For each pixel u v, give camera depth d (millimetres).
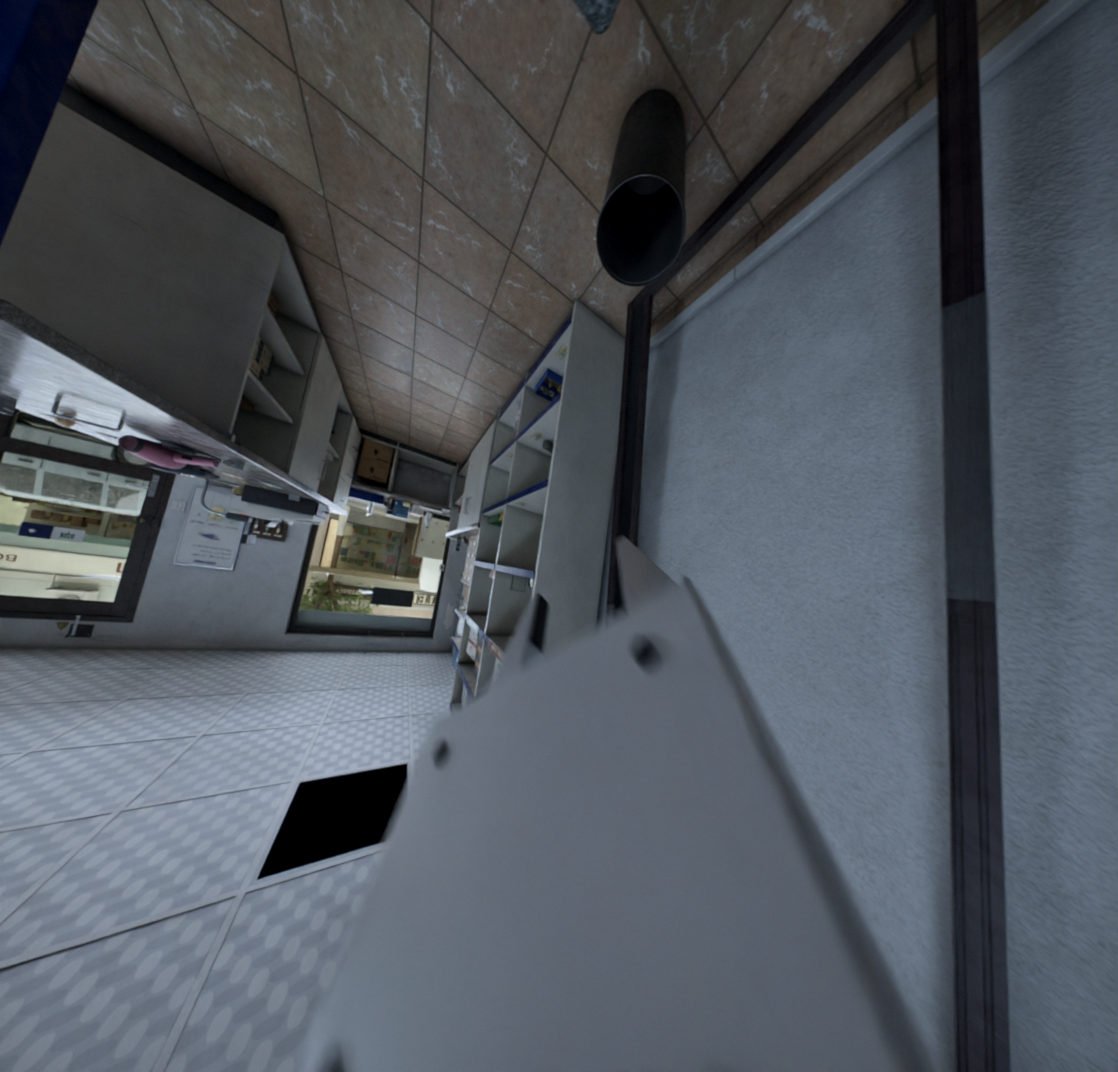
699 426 1040
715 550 906
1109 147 451
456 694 2086
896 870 509
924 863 485
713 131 770
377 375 2172
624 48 675
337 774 1651
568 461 1255
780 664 708
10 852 1048
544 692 83
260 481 1696
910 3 565
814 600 672
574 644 88
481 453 2592
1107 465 412
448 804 79
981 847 405
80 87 909
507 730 83
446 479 4128
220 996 819
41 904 934
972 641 427
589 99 755
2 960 813
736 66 672
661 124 695
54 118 881
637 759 55
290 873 1138
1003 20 564
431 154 914
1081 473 427
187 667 2478
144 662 2439
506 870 57
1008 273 514
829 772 602
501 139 854
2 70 416
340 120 876
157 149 1001
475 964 50
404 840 81
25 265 850
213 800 1374
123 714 1813
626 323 1272
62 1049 700
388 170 972
